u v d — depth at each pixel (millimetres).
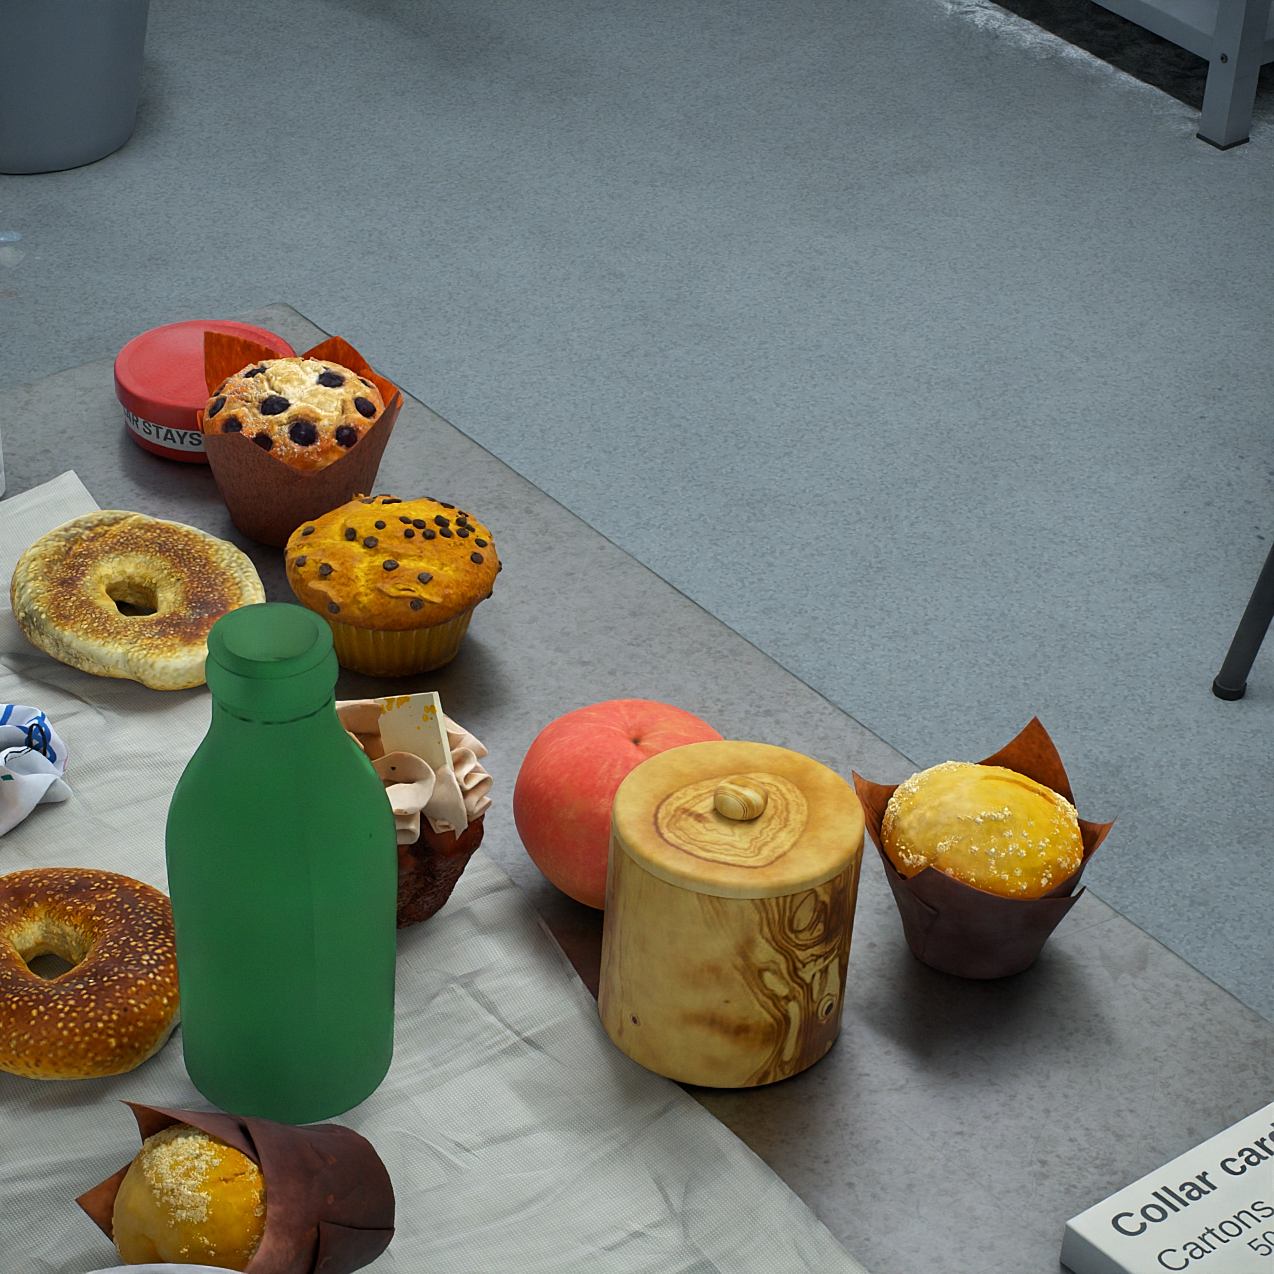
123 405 1570
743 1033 1238
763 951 1215
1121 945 1329
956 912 1275
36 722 1374
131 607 1481
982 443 3200
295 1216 1115
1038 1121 1250
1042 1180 1226
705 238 3488
